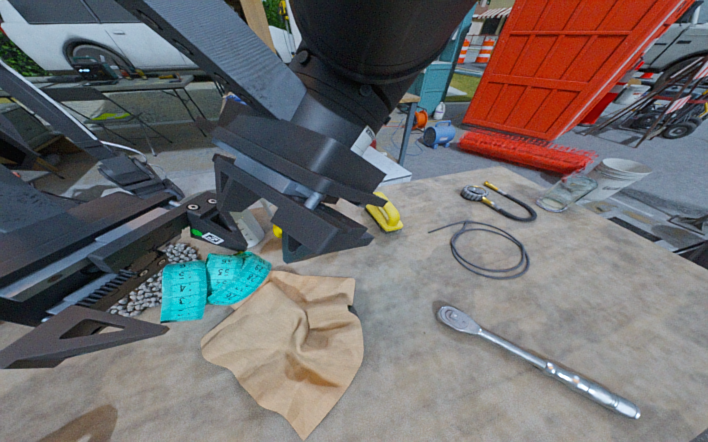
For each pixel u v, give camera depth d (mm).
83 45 3586
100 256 106
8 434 255
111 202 130
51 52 3530
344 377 289
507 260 452
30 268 94
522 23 2080
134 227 125
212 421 264
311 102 89
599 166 1666
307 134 83
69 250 106
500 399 280
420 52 66
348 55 67
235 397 281
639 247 480
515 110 2563
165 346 327
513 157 2196
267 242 490
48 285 101
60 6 3239
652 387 290
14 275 90
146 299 372
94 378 297
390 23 50
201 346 306
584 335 340
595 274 426
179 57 4055
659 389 288
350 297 385
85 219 117
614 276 423
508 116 2658
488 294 393
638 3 1627
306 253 97
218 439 252
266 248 476
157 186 601
